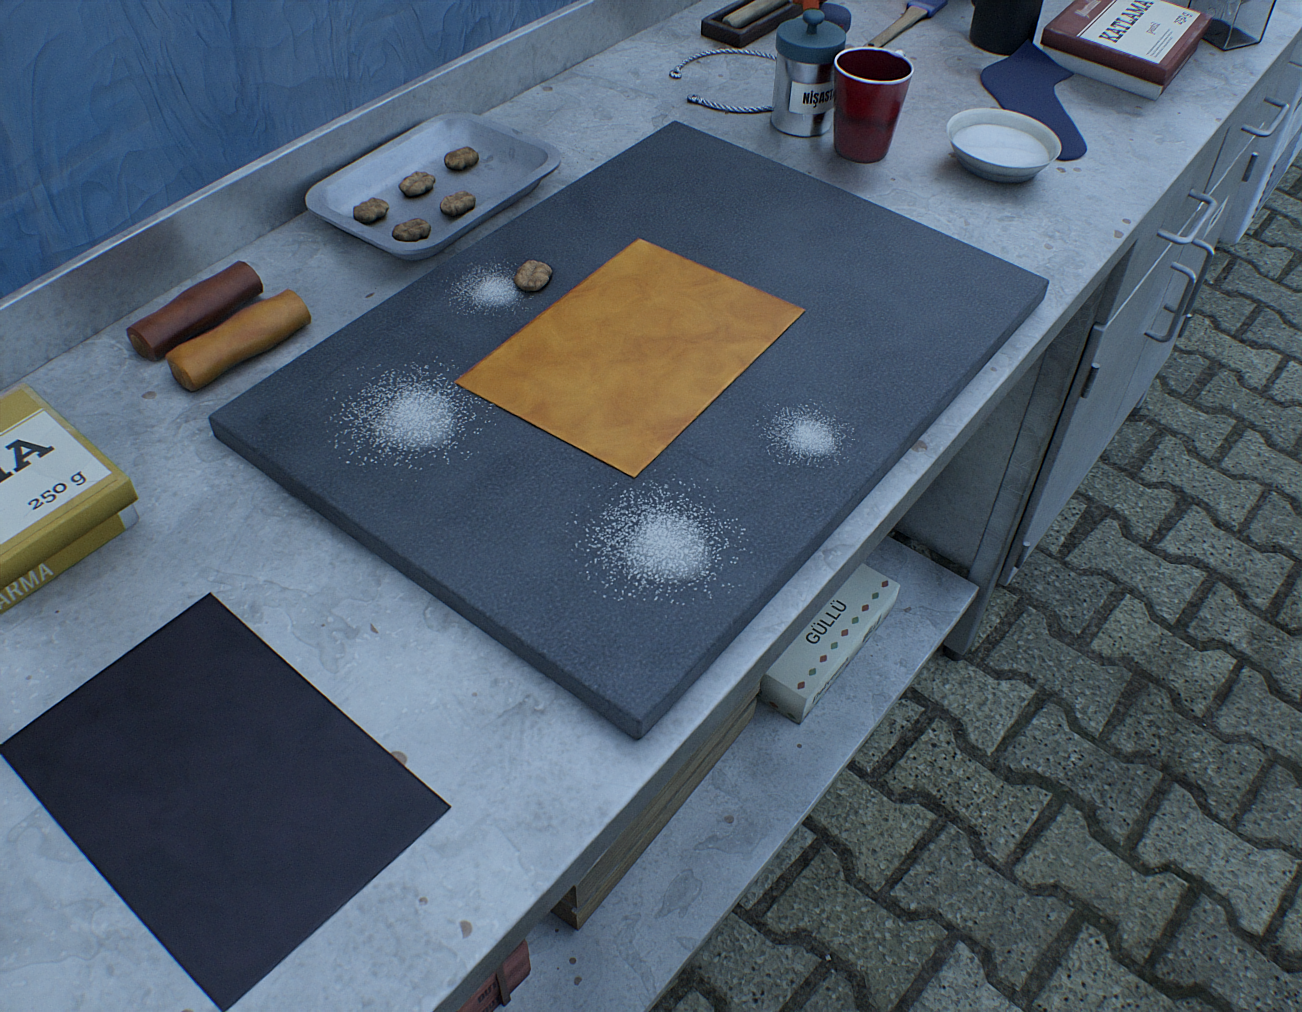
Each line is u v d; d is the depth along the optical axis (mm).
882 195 1129
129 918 614
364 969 601
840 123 1143
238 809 662
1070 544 1955
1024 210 1121
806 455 843
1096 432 1684
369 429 851
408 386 884
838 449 848
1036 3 1313
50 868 631
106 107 1154
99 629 749
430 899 631
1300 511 2022
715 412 872
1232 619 1845
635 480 822
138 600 767
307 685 723
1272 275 2526
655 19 1377
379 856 646
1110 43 1300
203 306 945
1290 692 1746
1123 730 1697
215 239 1015
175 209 966
